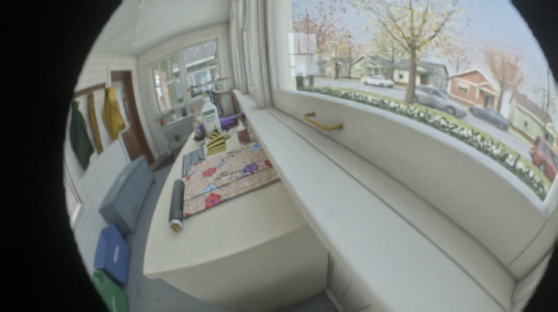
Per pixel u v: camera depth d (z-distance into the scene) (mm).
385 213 141
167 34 1141
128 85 1065
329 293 586
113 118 660
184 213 233
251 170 340
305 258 335
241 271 244
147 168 1354
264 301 385
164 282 510
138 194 1018
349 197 164
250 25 385
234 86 2661
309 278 430
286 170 211
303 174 202
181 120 2127
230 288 257
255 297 338
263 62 478
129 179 890
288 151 256
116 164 848
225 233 224
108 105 521
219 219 249
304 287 466
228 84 2575
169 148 2375
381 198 159
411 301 67
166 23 820
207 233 219
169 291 471
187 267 158
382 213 141
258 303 376
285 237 236
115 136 763
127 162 1133
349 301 393
